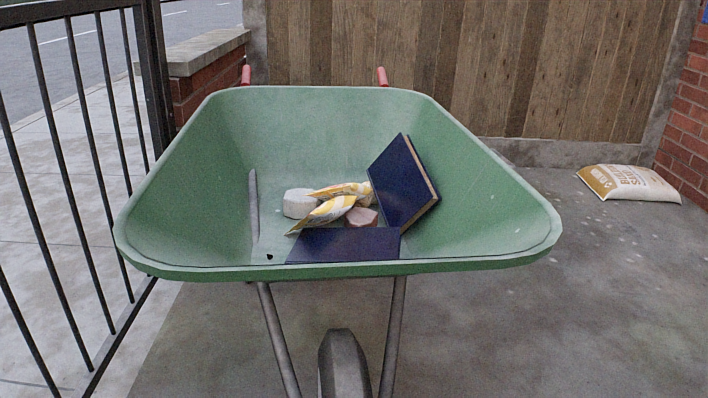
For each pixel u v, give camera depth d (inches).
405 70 78.46
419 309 47.86
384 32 75.26
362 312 47.06
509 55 77.43
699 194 73.69
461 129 35.86
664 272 55.31
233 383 37.86
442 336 44.25
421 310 47.72
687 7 72.36
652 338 44.08
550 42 76.32
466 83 79.78
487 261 18.61
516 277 53.80
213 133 38.36
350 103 47.84
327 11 73.62
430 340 43.69
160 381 37.41
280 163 46.43
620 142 85.75
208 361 39.94
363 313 46.93
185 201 27.75
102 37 32.39
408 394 37.67
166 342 41.70
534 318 47.04
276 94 46.83
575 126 84.09
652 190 73.43
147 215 22.62
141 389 36.43
